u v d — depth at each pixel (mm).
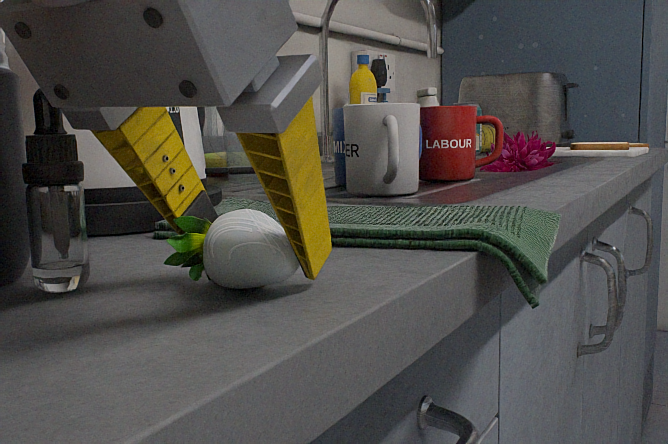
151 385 192
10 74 311
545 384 718
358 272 333
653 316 2186
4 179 306
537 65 1832
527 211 462
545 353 710
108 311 271
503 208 471
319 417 234
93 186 466
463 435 372
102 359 215
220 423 187
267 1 229
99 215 457
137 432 162
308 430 228
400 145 682
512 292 582
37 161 293
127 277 333
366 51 1480
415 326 305
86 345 229
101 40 220
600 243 936
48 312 272
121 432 162
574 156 1351
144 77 223
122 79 229
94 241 443
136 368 206
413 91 1814
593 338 991
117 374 201
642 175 1144
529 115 1618
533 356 663
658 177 2080
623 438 1417
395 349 287
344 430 325
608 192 808
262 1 227
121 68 225
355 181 698
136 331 244
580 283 872
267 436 207
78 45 226
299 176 257
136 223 467
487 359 527
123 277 333
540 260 394
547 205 580
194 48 204
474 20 1903
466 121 843
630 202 1312
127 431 163
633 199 1354
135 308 275
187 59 209
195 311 268
